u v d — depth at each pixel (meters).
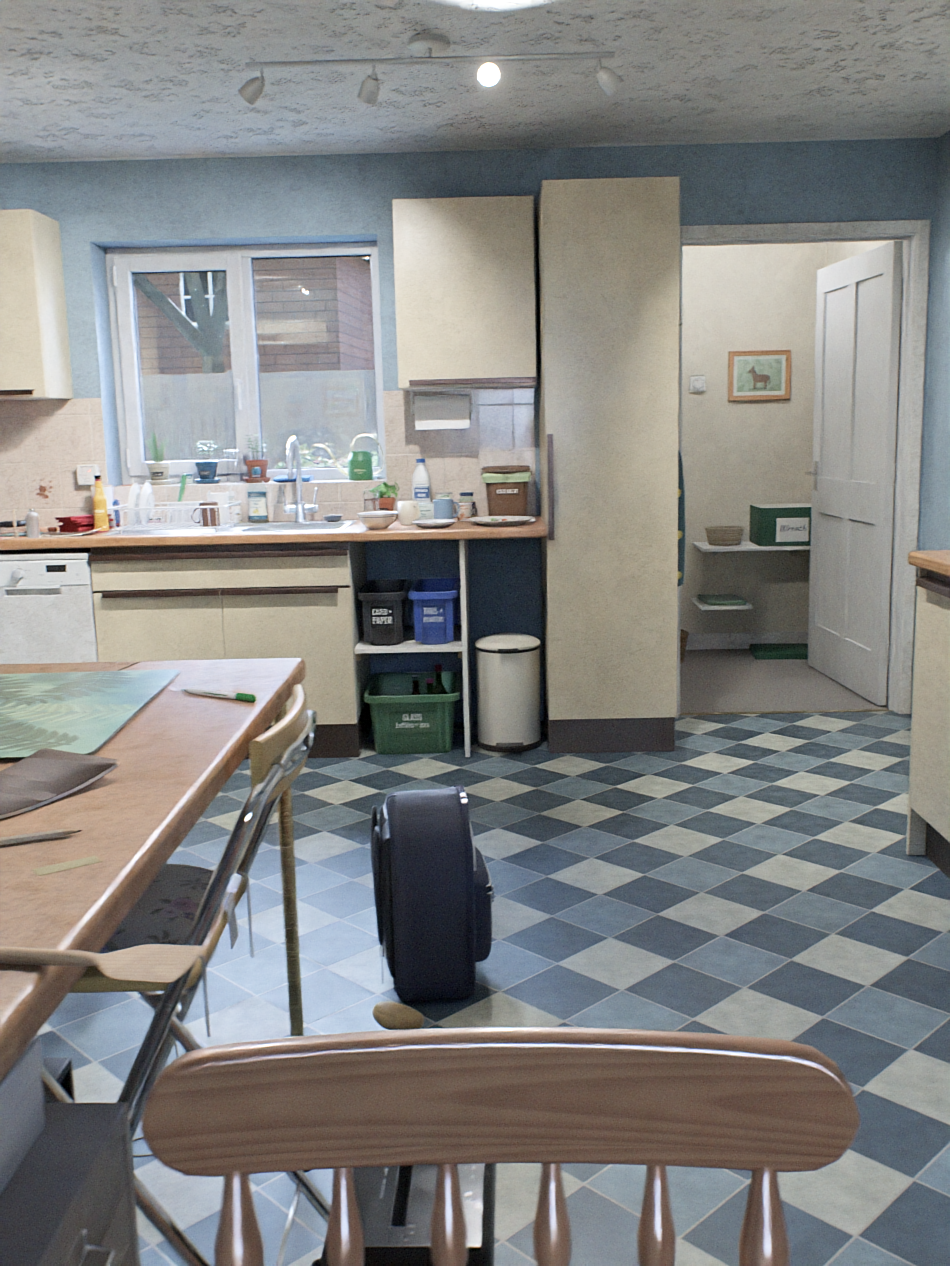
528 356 4.667
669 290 4.342
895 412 5.111
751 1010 2.619
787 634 6.765
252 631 4.582
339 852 3.662
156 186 4.870
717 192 4.846
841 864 3.464
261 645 4.591
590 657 4.583
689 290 6.457
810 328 6.484
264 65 3.462
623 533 4.498
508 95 4.050
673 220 4.299
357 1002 2.699
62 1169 1.141
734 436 6.590
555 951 2.937
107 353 5.109
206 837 3.827
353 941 3.022
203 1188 2.047
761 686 5.809
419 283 4.624
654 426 4.428
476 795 4.197
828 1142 0.778
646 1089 0.789
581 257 4.326
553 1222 0.797
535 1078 0.793
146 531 4.801
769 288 6.450
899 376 5.311
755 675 6.063
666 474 4.458
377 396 5.202
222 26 3.295
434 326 4.652
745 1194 1.997
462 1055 0.792
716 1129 0.788
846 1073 2.358
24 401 5.020
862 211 4.852
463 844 2.633
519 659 4.679
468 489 5.061
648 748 4.695
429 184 4.855
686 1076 0.785
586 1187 2.025
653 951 2.924
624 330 4.369
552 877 3.418
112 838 1.130
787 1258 0.778
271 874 3.493
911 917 3.086
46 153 4.718
